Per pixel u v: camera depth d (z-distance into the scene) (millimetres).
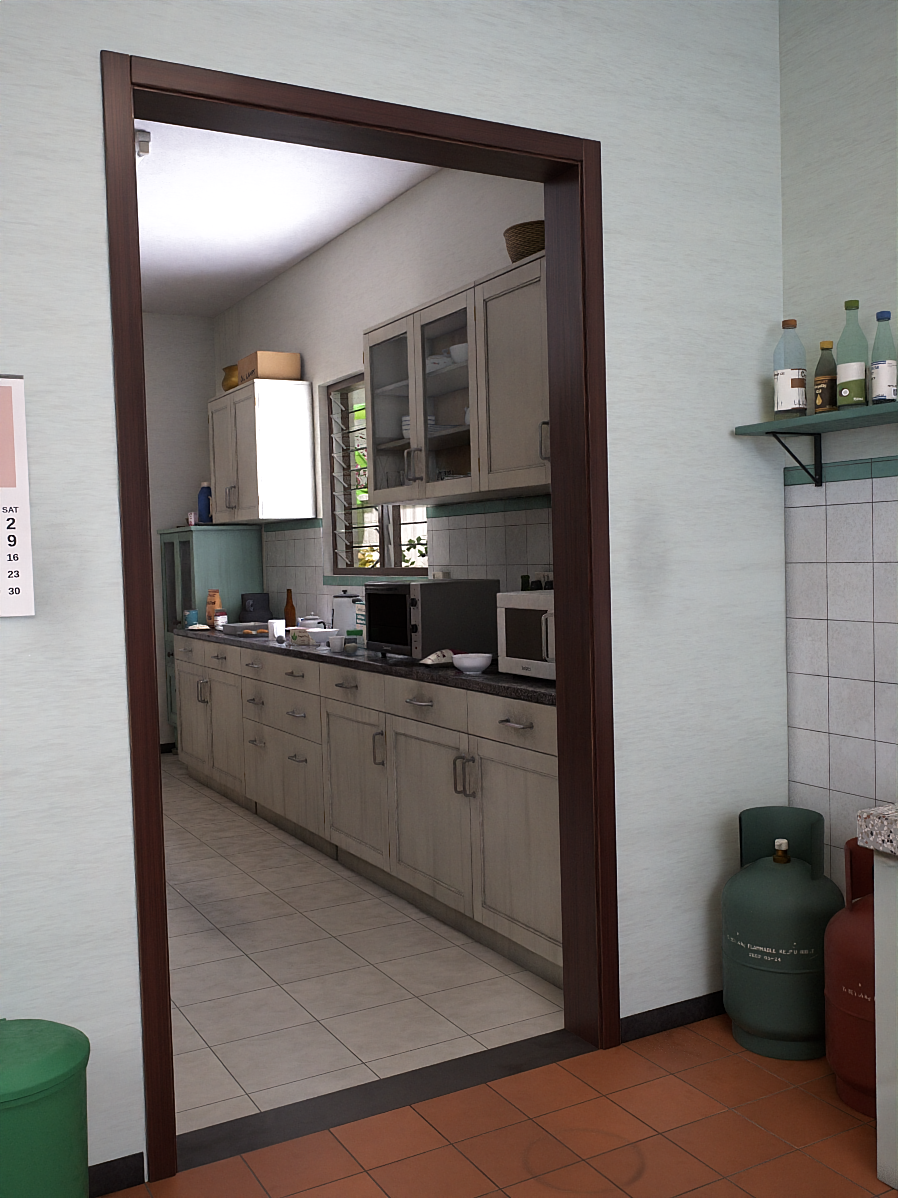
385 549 5458
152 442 7272
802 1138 2386
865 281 2823
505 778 3359
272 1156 2375
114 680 2234
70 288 2173
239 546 6748
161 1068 2288
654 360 2861
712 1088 2616
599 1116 2502
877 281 2792
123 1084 2265
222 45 2303
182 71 2252
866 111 2796
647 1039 2886
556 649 2915
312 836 4875
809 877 2778
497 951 3533
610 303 2790
